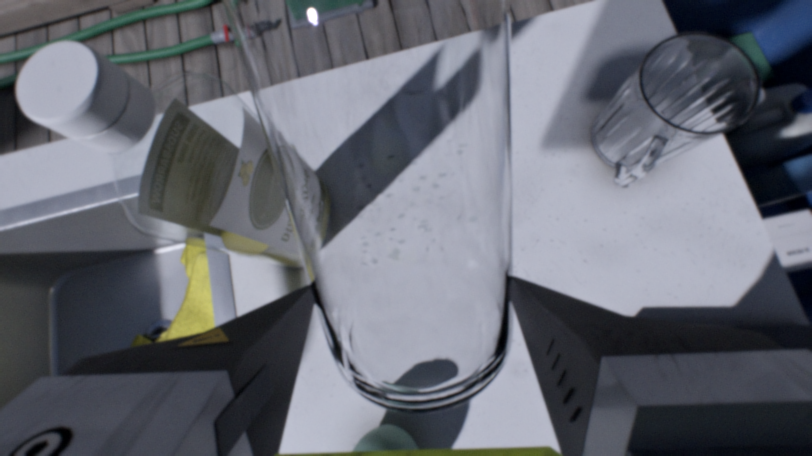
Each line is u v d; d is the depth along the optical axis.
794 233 0.734
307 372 0.321
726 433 0.058
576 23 0.365
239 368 0.073
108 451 0.054
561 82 0.354
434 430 0.303
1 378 0.443
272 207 0.228
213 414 0.063
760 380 0.059
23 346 0.473
